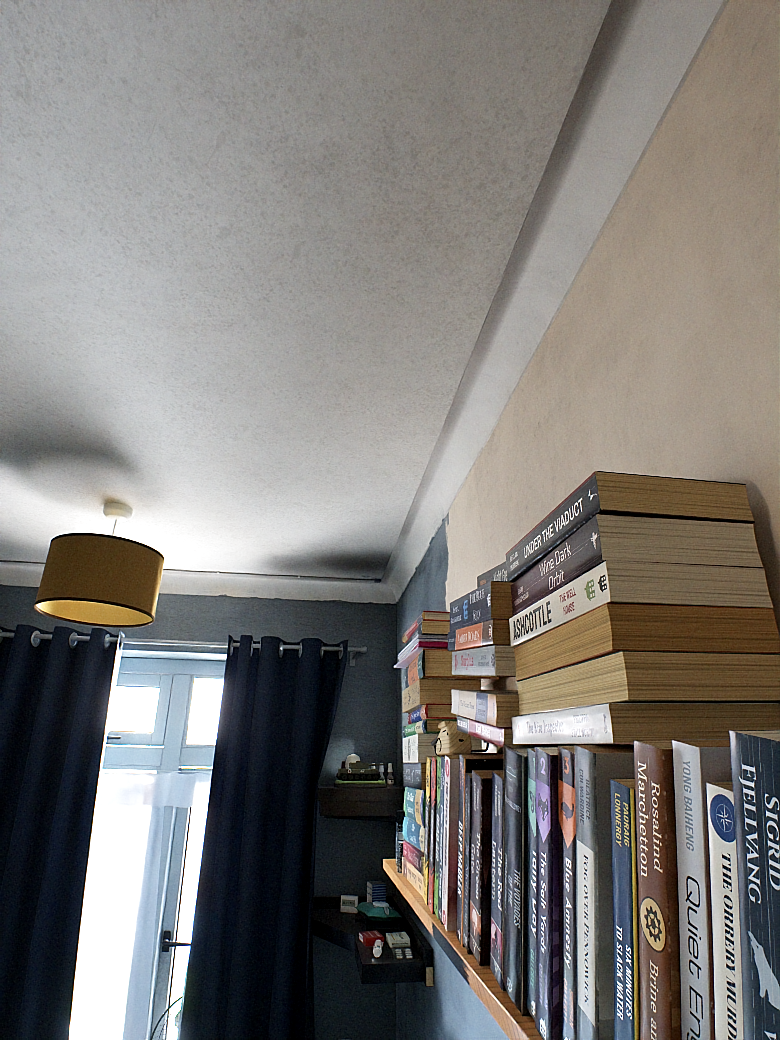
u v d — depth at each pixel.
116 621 1.762
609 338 0.704
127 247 0.855
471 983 0.526
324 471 1.520
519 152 0.717
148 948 1.952
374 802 1.884
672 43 0.561
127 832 2.100
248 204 0.789
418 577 1.968
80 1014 1.806
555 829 0.395
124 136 0.696
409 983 1.671
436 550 1.691
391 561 2.167
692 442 0.530
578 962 0.345
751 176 0.463
